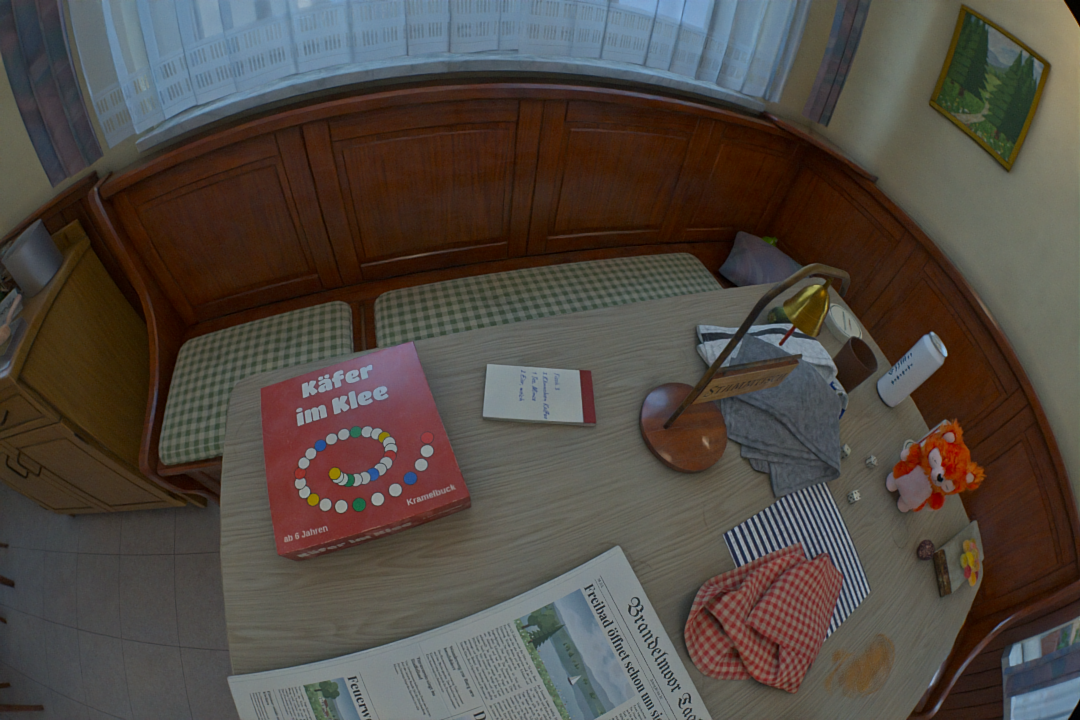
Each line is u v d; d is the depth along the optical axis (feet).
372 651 0.889
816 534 1.143
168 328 2.576
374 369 1.368
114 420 2.090
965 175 1.365
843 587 0.983
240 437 1.305
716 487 1.295
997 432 1.336
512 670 0.886
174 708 1.790
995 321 1.330
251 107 1.793
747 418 1.404
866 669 0.727
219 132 1.760
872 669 0.716
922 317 2.235
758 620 0.891
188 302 2.724
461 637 0.942
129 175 1.594
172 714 1.733
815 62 2.352
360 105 1.995
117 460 2.062
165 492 2.647
